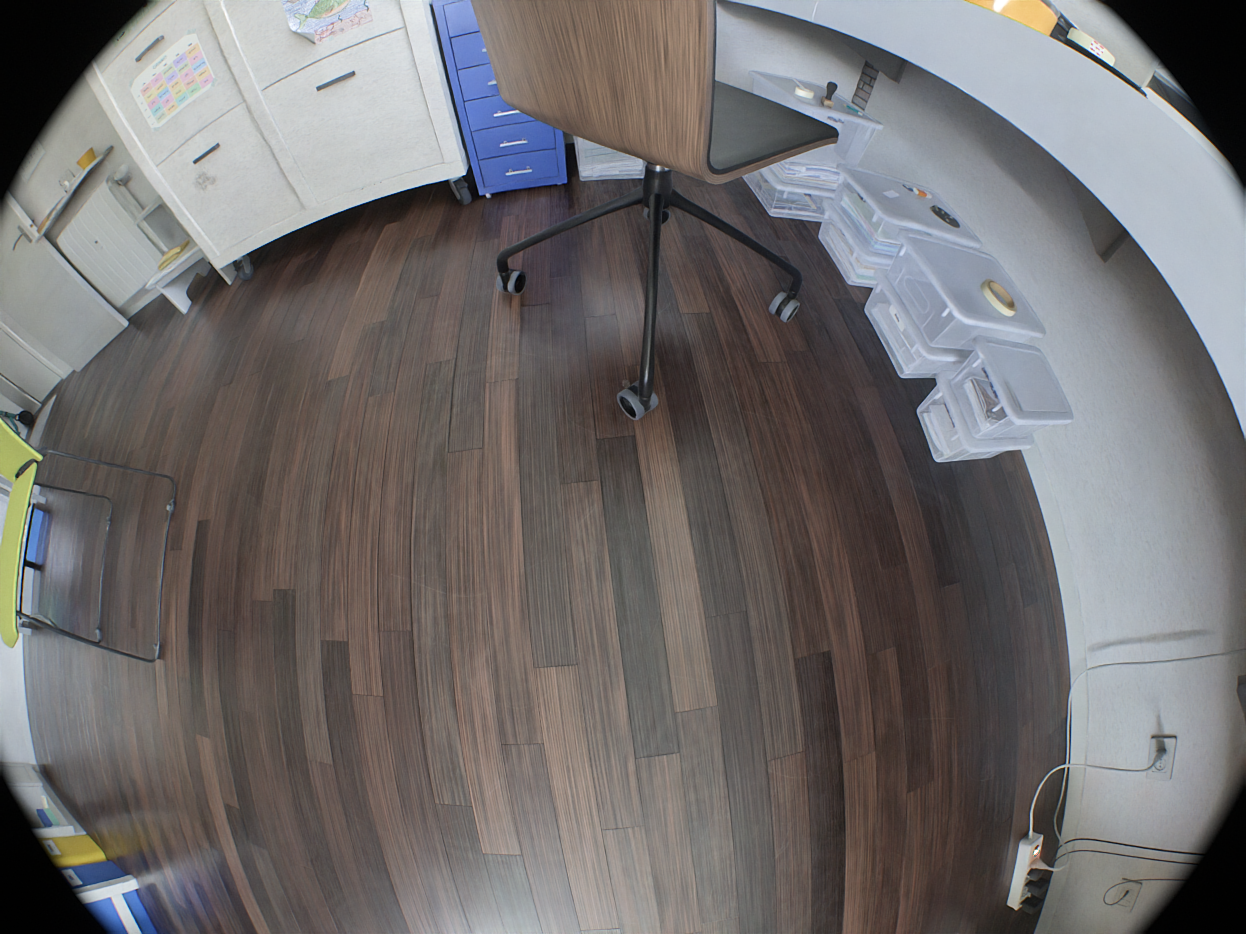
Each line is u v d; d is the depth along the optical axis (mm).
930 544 664
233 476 691
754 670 592
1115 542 459
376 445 719
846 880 435
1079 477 567
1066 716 501
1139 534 390
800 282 742
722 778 528
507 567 645
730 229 645
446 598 623
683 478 703
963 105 515
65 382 921
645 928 416
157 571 592
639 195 589
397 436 725
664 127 302
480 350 797
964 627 604
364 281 896
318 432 729
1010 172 504
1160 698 248
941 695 559
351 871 416
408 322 831
